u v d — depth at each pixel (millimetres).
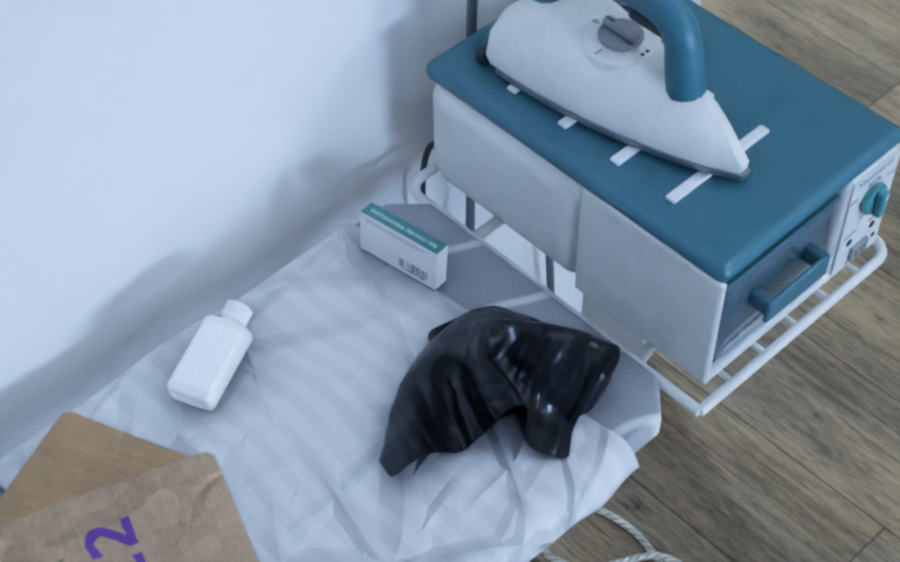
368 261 1418
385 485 1264
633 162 1305
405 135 1544
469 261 1419
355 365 1343
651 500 2308
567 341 1277
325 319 1375
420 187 1562
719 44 1399
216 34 1272
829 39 2961
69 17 1152
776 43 2955
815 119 1336
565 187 1329
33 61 1151
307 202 1492
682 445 2370
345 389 1326
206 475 1268
